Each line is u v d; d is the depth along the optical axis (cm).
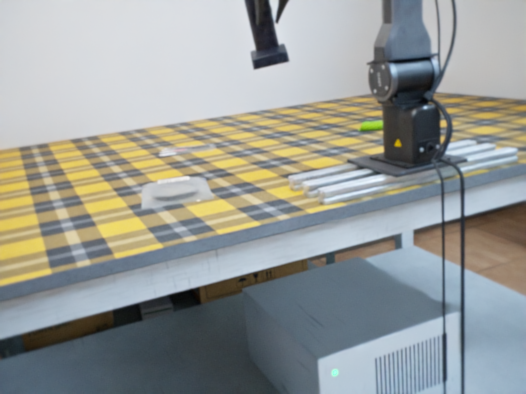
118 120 158.4
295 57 176.2
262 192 87.0
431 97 82.4
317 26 177.1
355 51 184.4
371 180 80.3
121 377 139.8
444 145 81.0
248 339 141.2
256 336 135.2
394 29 80.6
